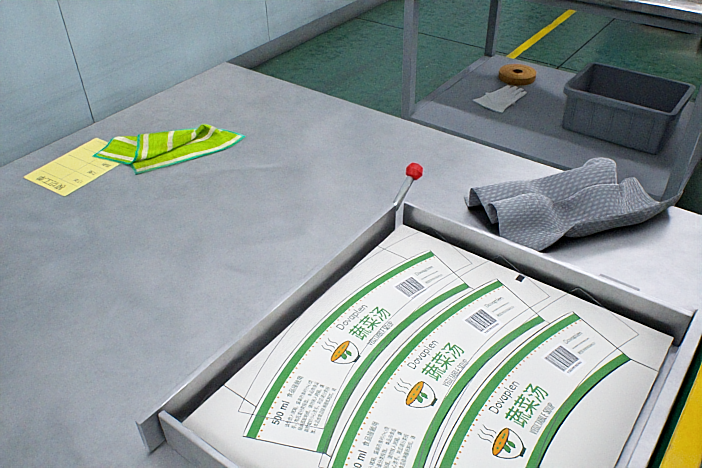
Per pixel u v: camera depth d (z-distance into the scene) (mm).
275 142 1104
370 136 1114
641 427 641
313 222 921
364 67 3469
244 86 1283
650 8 1796
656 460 556
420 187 986
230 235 901
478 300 759
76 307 794
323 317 744
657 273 820
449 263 813
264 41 3499
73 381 702
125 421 660
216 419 635
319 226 913
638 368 674
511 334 716
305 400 651
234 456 602
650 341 703
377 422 628
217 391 662
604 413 631
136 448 634
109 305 795
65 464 622
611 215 860
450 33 3831
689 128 1918
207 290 813
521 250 788
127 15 2759
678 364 627
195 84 1296
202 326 764
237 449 608
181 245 886
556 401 643
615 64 3429
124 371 712
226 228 915
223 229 913
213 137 1113
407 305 755
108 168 1048
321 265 770
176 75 3093
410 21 2322
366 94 3210
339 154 1068
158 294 809
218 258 862
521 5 4190
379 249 838
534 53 3568
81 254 875
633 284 805
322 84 3313
